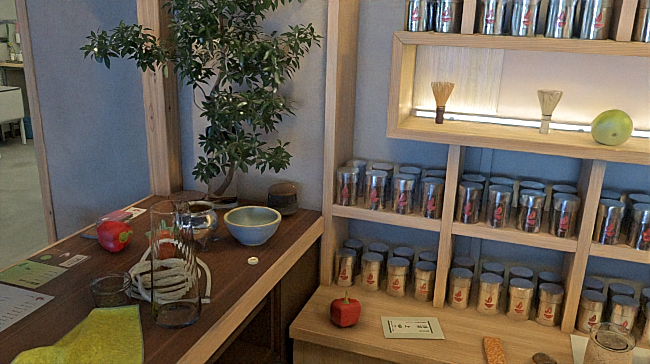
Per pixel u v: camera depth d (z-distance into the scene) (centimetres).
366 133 173.6
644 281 158.6
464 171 166.6
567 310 147.5
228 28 161.3
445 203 150.3
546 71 146.1
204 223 136.7
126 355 97.3
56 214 206.8
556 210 142.4
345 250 171.5
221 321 108.9
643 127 142.1
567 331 149.1
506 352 140.3
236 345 150.4
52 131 195.6
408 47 144.3
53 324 106.2
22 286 119.7
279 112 163.5
